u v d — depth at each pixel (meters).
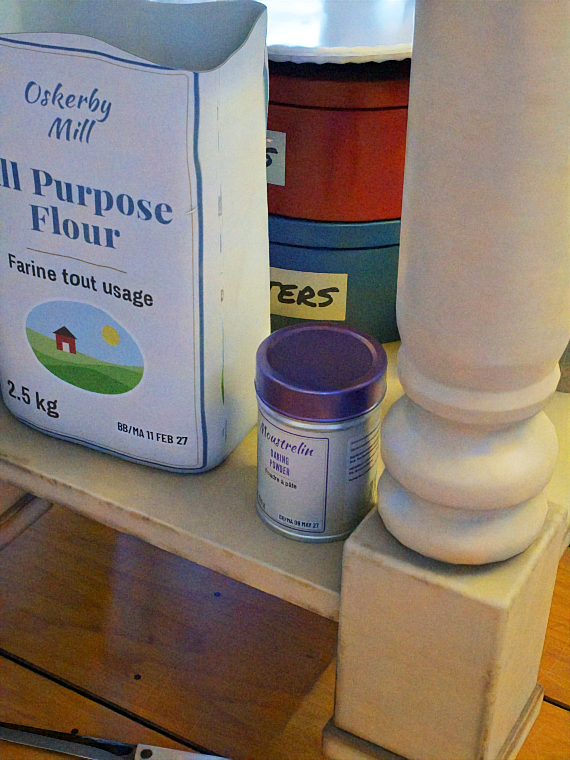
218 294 0.647
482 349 0.516
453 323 0.514
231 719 0.819
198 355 0.658
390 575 0.597
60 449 0.726
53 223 0.647
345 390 0.611
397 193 0.765
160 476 0.707
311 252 0.783
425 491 0.563
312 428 0.621
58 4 0.687
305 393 0.610
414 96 0.488
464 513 0.574
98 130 0.608
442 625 0.595
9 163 0.638
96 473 0.708
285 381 0.616
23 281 0.676
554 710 0.830
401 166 0.756
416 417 0.570
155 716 0.819
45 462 0.715
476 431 0.552
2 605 0.901
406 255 0.523
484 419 0.539
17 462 0.715
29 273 0.670
